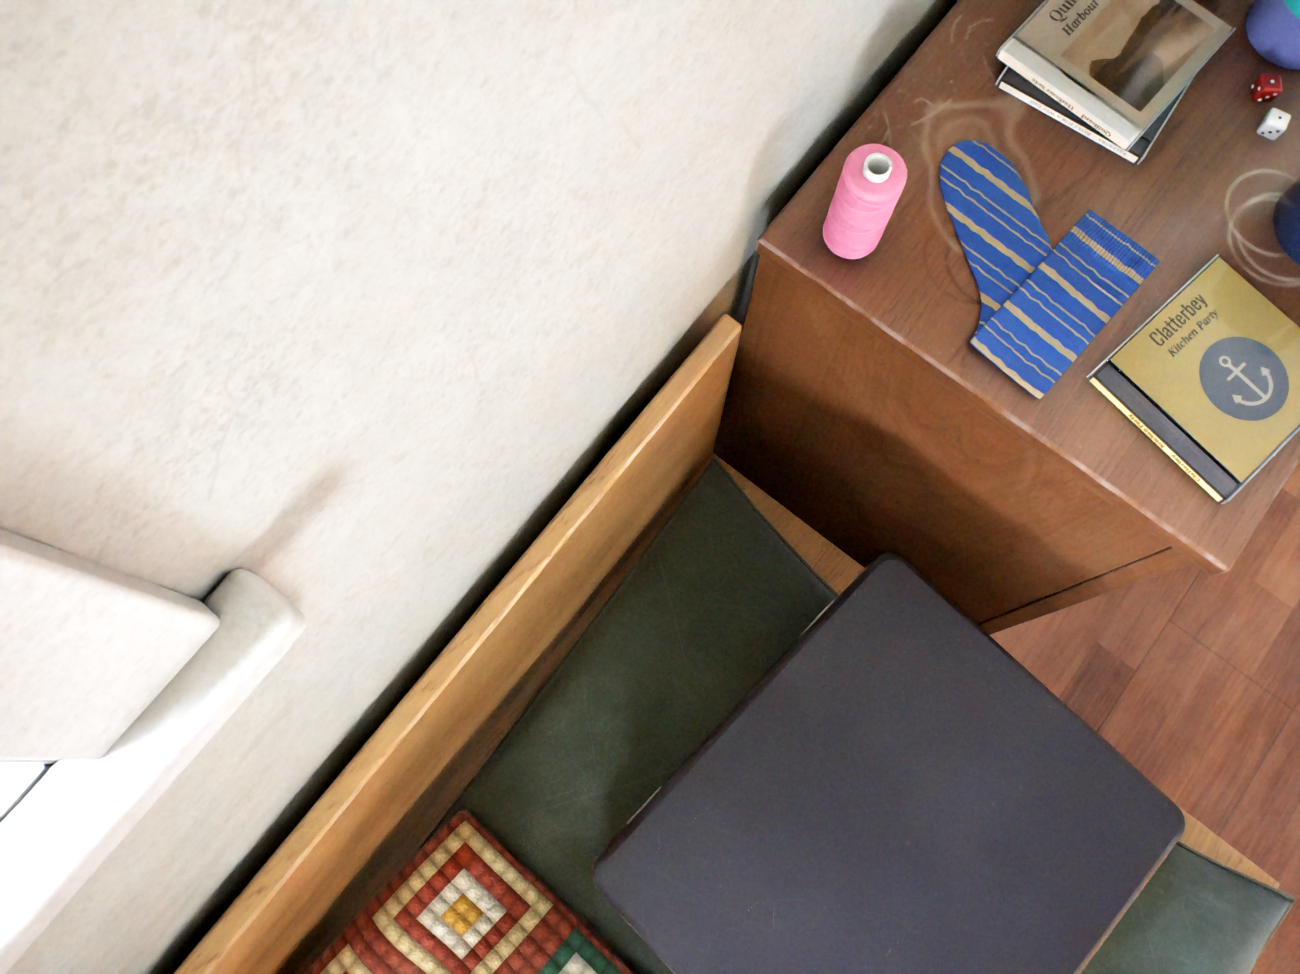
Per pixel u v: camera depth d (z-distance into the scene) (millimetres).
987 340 734
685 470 1081
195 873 655
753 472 1281
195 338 307
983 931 758
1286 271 758
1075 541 840
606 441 854
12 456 274
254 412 362
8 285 237
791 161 777
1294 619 1435
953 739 804
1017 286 751
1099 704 1403
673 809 781
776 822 780
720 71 531
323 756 736
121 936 610
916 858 774
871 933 756
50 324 255
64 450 290
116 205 248
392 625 672
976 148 783
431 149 349
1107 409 728
